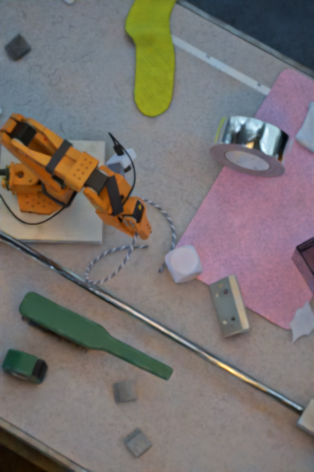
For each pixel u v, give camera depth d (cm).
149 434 215.9
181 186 227.0
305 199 226.1
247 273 222.6
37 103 230.8
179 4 236.1
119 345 213.4
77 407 216.9
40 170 208.4
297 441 215.7
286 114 230.1
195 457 214.9
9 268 223.0
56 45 233.7
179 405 217.1
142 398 217.4
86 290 218.9
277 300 221.4
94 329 214.1
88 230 223.0
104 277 222.7
